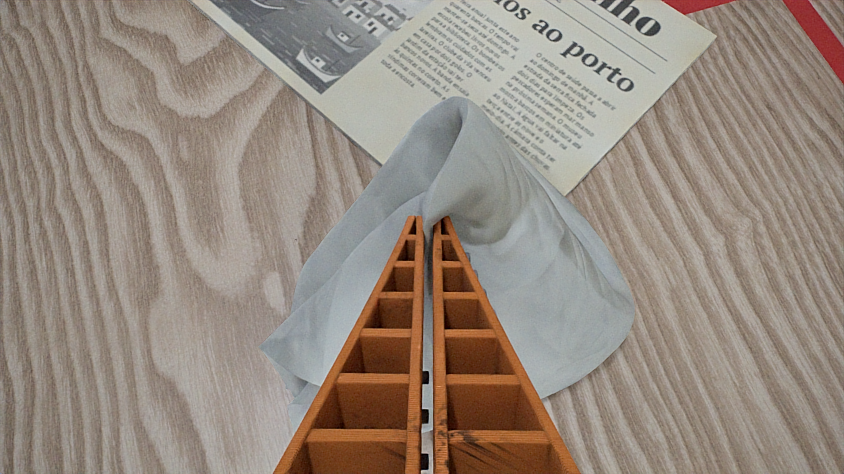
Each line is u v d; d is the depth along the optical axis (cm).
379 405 9.1
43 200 31.6
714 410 26.7
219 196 31.4
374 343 9.9
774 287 28.8
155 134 33.0
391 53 33.9
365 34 34.5
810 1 35.4
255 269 29.8
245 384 27.7
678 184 31.0
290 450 7.7
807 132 32.0
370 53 34.0
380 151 31.5
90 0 36.8
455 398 9.0
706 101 32.9
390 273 11.5
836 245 29.5
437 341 9.7
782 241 29.7
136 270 30.0
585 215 30.5
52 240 30.7
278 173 31.9
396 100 32.7
